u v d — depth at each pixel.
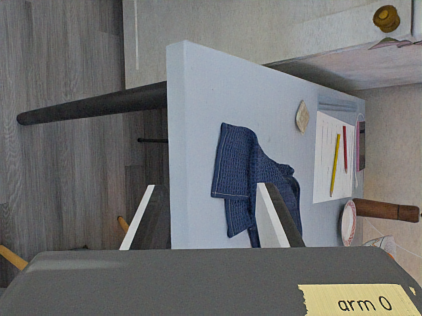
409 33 0.501
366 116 1.082
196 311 0.062
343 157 0.818
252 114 0.468
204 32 0.810
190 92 0.363
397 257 1.045
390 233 1.055
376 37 0.533
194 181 0.373
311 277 0.069
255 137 0.439
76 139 1.007
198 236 0.382
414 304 0.062
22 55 0.878
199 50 0.372
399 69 0.761
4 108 0.849
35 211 0.918
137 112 1.189
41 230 0.933
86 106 0.583
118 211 1.138
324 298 0.063
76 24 0.995
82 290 0.067
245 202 0.449
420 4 0.485
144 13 0.976
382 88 1.043
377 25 0.493
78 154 1.014
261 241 0.132
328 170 0.732
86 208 1.042
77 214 1.018
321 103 0.677
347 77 0.852
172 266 0.073
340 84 0.964
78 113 0.616
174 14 0.883
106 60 1.081
